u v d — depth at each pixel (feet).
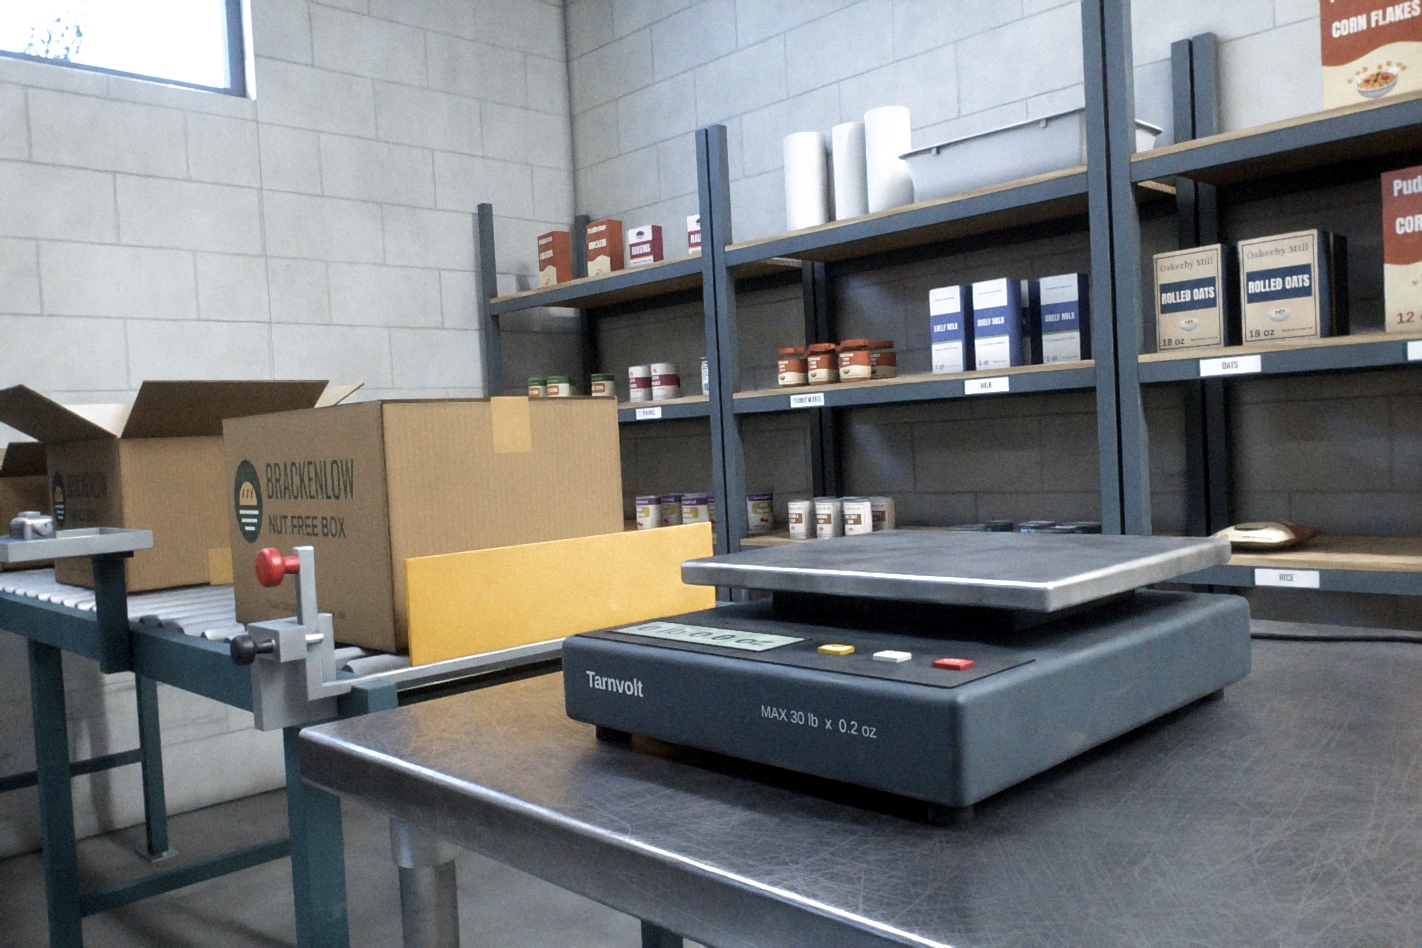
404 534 3.744
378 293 12.254
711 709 2.180
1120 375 7.593
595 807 2.042
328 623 3.415
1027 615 2.290
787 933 1.615
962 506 10.351
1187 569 2.433
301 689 3.355
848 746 1.940
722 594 10.463
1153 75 8.852
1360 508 7.998
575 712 2.494
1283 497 8.362
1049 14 9.441
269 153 11.444
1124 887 1.572
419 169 12.614
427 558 3.564
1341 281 7.078
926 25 10.302
